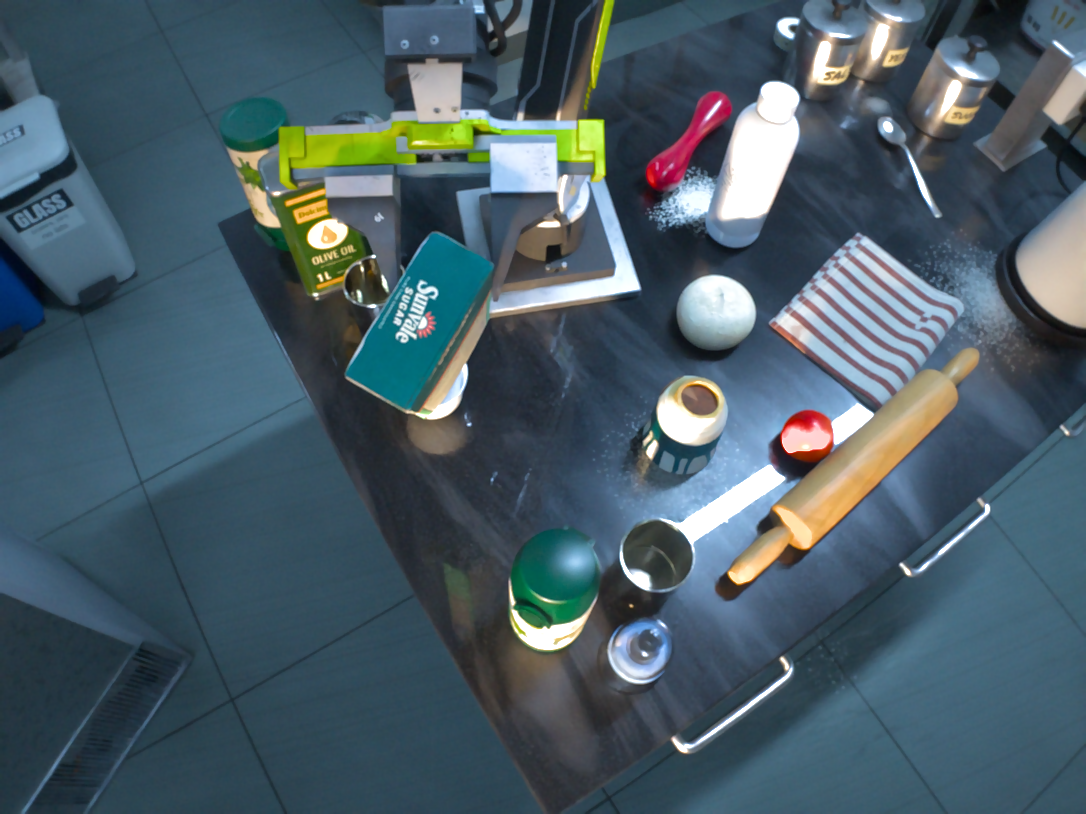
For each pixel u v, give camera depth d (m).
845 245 0.924
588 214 0.900
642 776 1.414
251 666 1.488
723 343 0.821
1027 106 0.932
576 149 0.418
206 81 2.310
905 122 1.048
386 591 1.572
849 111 1.051
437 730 1.445
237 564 1.587
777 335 0.861
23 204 1.539
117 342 1.839
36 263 1.688
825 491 0.713
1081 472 1.742
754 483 0.774
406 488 0.762
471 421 0.799
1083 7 1.995
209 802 1.360
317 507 1.654
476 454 0.781
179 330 1.859
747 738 1.450
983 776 1.410
